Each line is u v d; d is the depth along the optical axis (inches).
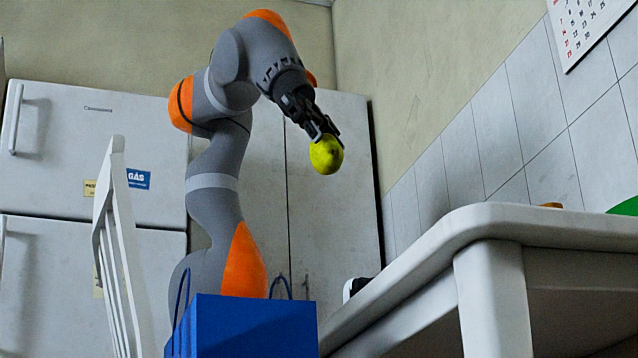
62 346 71.96
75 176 79.78
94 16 119.13
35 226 75.84
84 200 79.09
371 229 105.01
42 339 71.45
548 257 33.06
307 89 55.60
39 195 77.35
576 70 66.89
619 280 34.20
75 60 114.67
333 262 100.79
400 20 107.08
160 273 79.05
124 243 32.76
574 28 66.72
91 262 76.66
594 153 63.51
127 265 32.37
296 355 35.72
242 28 57.79
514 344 29.75
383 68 111.72
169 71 120.15
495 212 30.71
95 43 117.21
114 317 39.13
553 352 53.90
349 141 109.68
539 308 42.43
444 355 50.85
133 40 120.02
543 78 72.01
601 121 62.88
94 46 116.92
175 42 122.79
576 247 33.72
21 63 110.93
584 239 32.88
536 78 73.20
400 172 102.82
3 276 72.41
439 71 94.03
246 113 73.29
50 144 80.13
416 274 35.06
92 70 115.09
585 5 65.25
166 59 120.85
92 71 115.02
